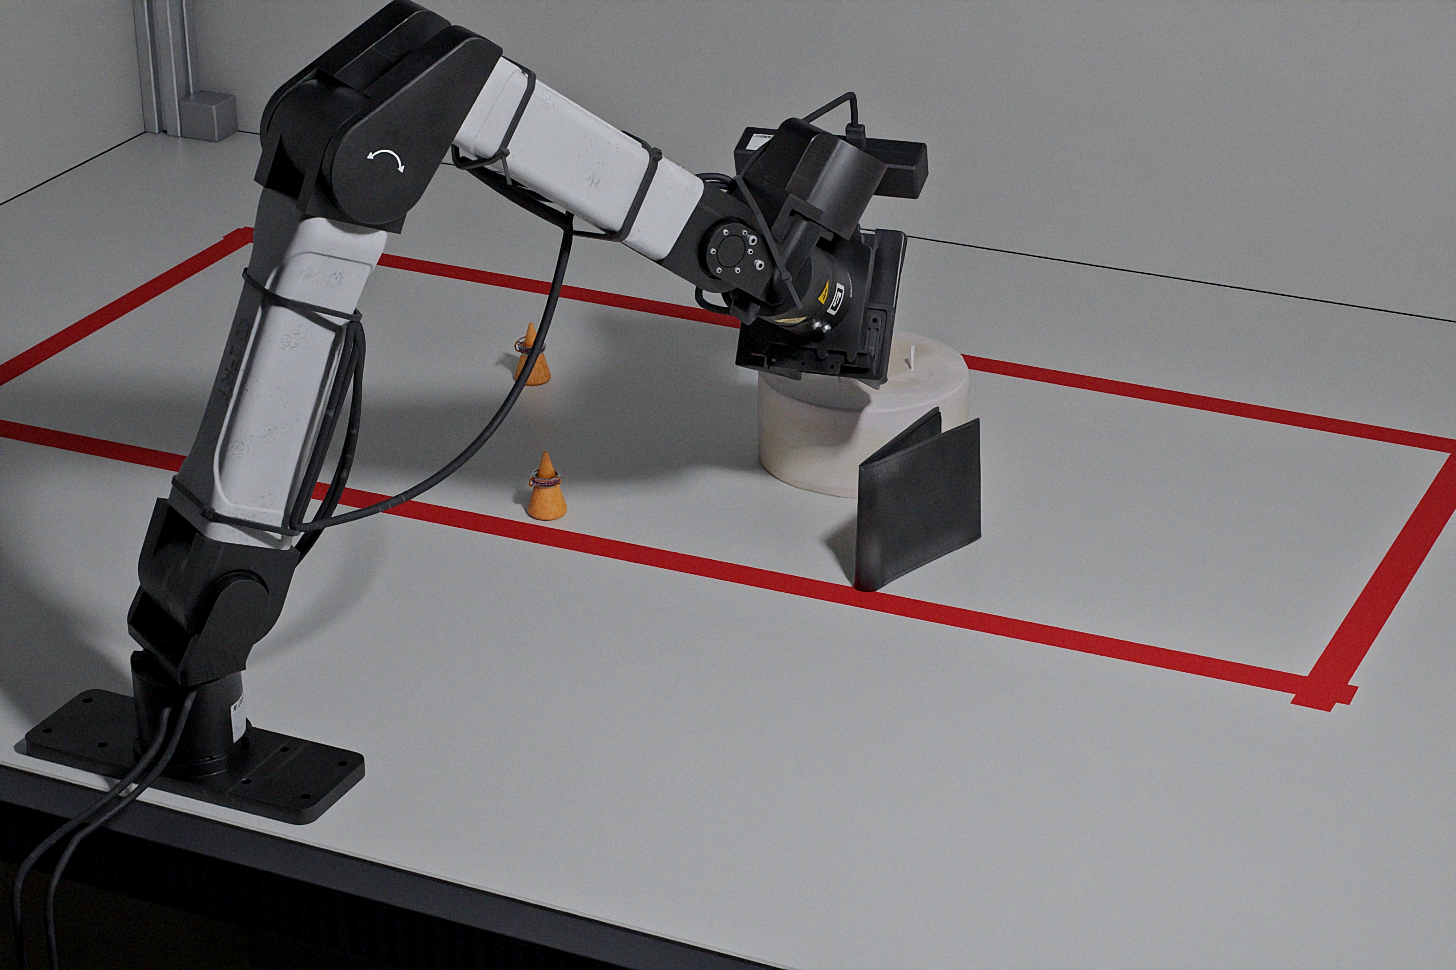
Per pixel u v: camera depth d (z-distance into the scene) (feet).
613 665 6.187
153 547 5.697
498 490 6.944
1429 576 6.529
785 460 6.942
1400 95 7.657
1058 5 7.958
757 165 6.497
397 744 5.902
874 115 8.318
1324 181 7.834
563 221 5.936
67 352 7.698
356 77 5.562
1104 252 8.183
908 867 5.492
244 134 9.246
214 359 7.652
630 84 8.613
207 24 9.168
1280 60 7.756
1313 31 7.689
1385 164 7.746
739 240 5.961
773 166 6.119
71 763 5.826
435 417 7.319
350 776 5.739
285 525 5.638
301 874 5.501
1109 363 7.597
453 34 5.463
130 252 8.339
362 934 5.477
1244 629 6.314
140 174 8.920
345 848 5.561
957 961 5.222
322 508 5.714
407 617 6.382
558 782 5.769
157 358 7.659
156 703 5.682
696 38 8.462
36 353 7.690
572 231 5.946
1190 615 6.371
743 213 5.969
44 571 6.586
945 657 6.210
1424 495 6.891
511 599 6.454
